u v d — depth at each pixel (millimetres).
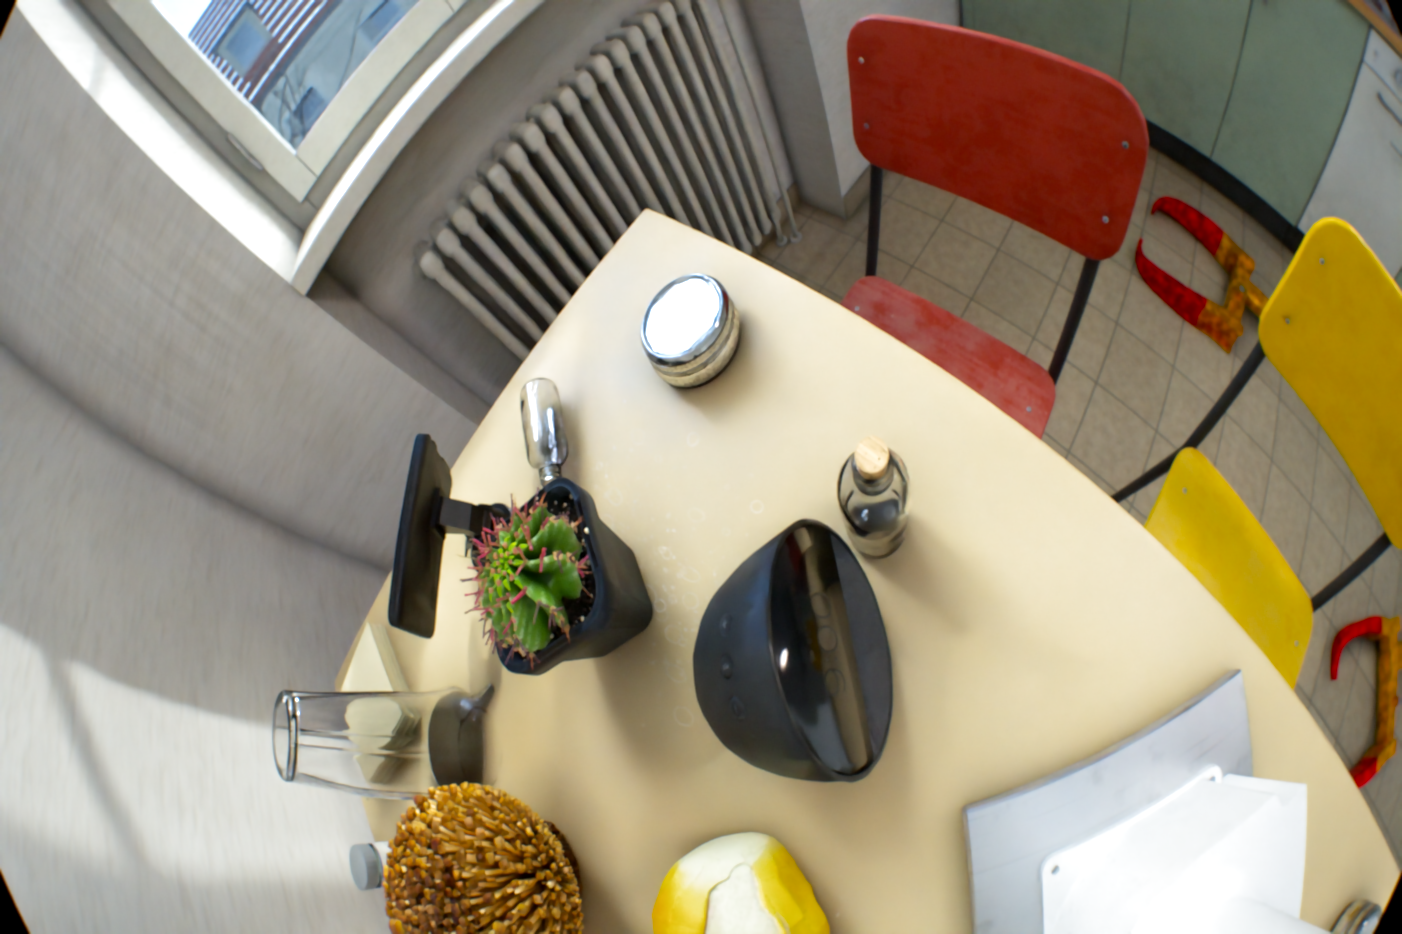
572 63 750
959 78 359
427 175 680
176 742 203
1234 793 79
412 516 286
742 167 1030
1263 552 274
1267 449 535
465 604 388
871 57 419
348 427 619
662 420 365
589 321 451
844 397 308
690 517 324
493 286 760
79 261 158
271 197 541
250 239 400
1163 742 136
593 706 301
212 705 277
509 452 432
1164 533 370
